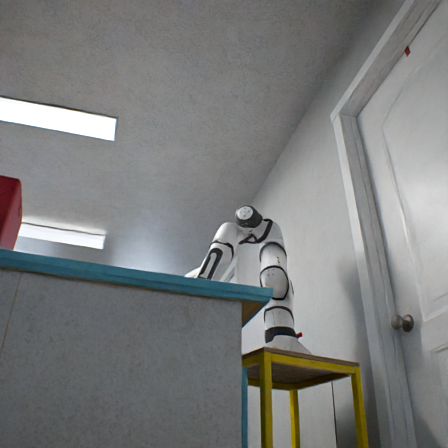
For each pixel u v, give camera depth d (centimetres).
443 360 129.0
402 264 158.4
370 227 176.8
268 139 281.2
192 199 340.6
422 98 161.4
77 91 246.7
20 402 86.9
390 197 173.3
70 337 97.6
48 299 100.6
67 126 263.1
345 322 176.5
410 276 152.6
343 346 174.4
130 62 229.6
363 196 185.3
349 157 197.0
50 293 101.5
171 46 220.9
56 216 364.2
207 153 293.9
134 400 94.6
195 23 209.0
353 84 200.2
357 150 199.8
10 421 84.3
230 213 357.0
